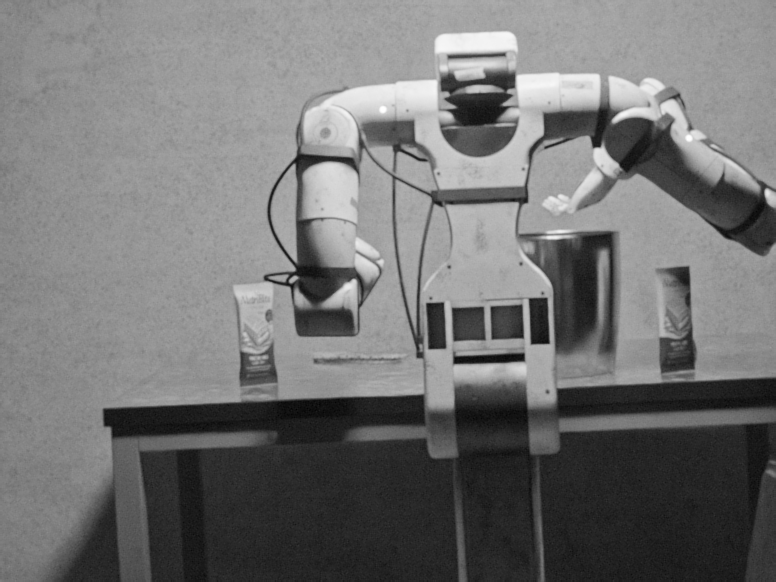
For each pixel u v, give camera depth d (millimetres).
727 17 4250
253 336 3546
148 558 3407
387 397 3323
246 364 3540
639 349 3846
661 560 4342
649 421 3315
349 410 3327
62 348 4360
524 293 2888
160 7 4296
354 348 4334
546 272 3395
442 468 4346
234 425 3348
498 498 2938
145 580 3375
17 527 4394
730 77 4259
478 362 2897
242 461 4363
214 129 4311
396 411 3324
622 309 4305
